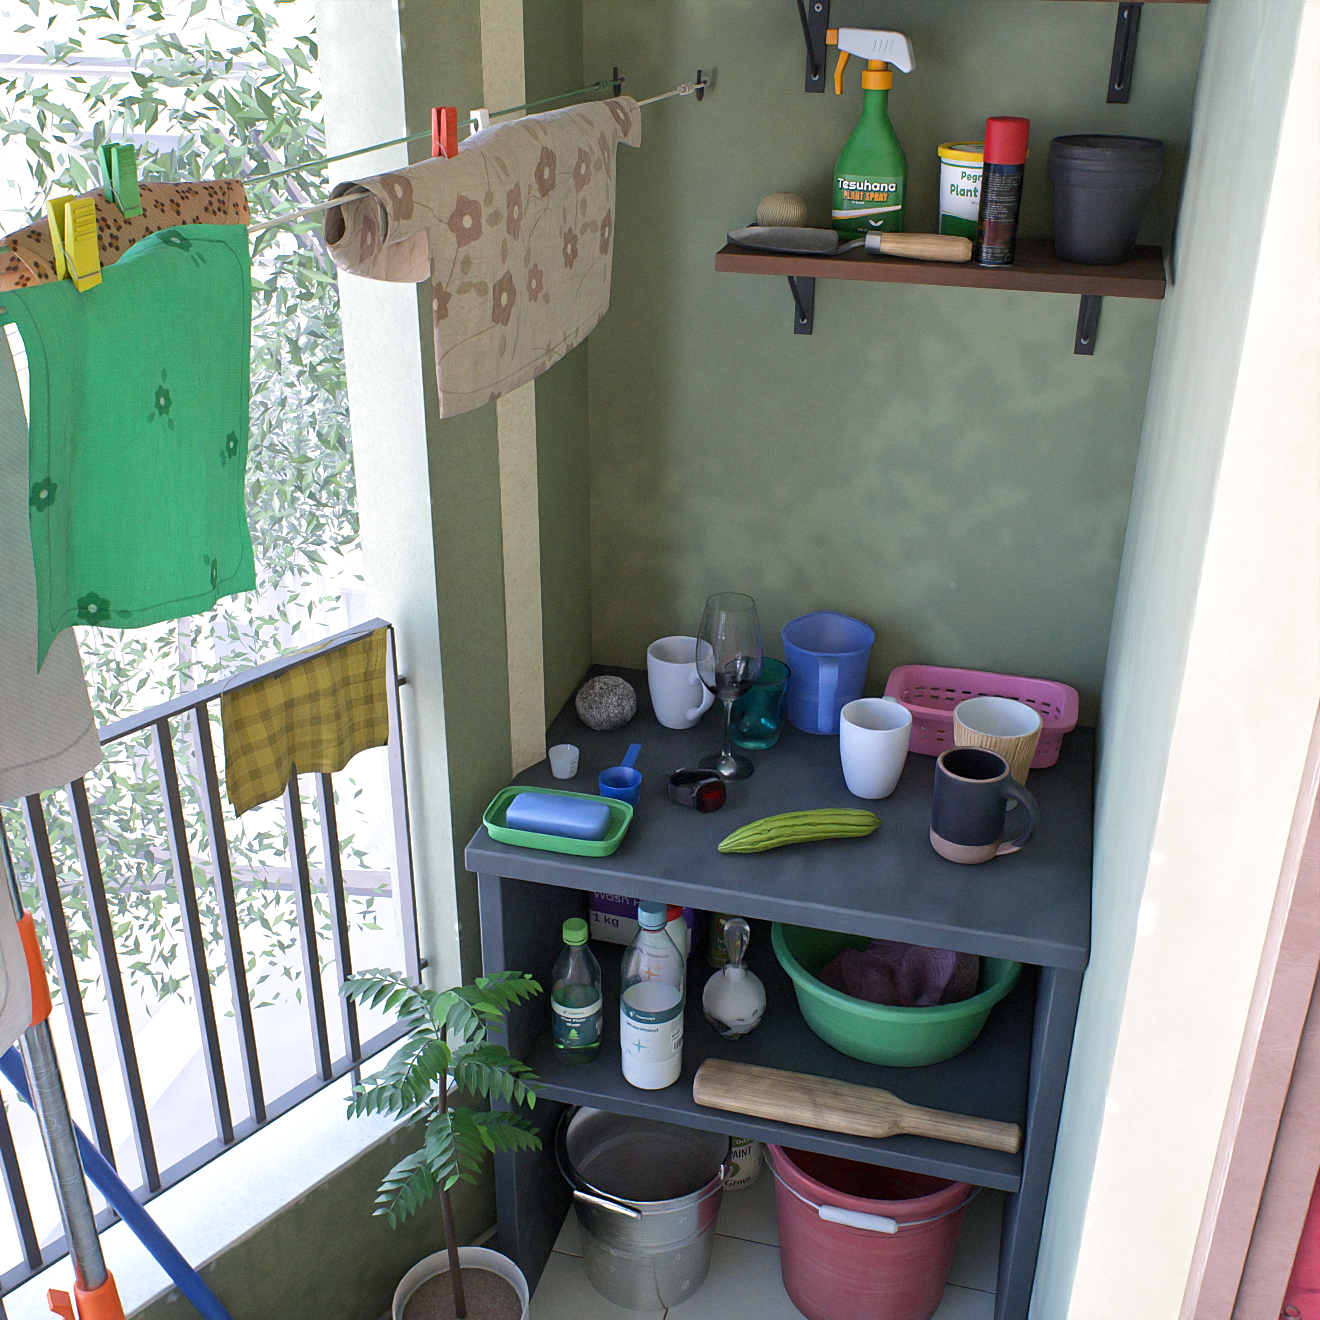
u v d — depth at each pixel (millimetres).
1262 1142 1095
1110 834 1486
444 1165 1657
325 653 1636
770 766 1876
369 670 1692
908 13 1667
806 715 1938
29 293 747
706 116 1772
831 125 1739
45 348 746
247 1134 1768
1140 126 1655
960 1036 1905
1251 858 1054
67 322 764
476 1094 1989
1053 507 1864
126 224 954
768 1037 1975
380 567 1710
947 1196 1912
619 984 2071
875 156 1660
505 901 1784
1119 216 1571
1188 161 1577
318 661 1630
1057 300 1757
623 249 1866
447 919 1866
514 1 1495
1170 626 1144
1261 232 893
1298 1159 1107
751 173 1786
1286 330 900
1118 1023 1161
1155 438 1551
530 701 1835
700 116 1773
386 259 1144
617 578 2067
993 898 1627
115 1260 1689
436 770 1772
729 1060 1935
